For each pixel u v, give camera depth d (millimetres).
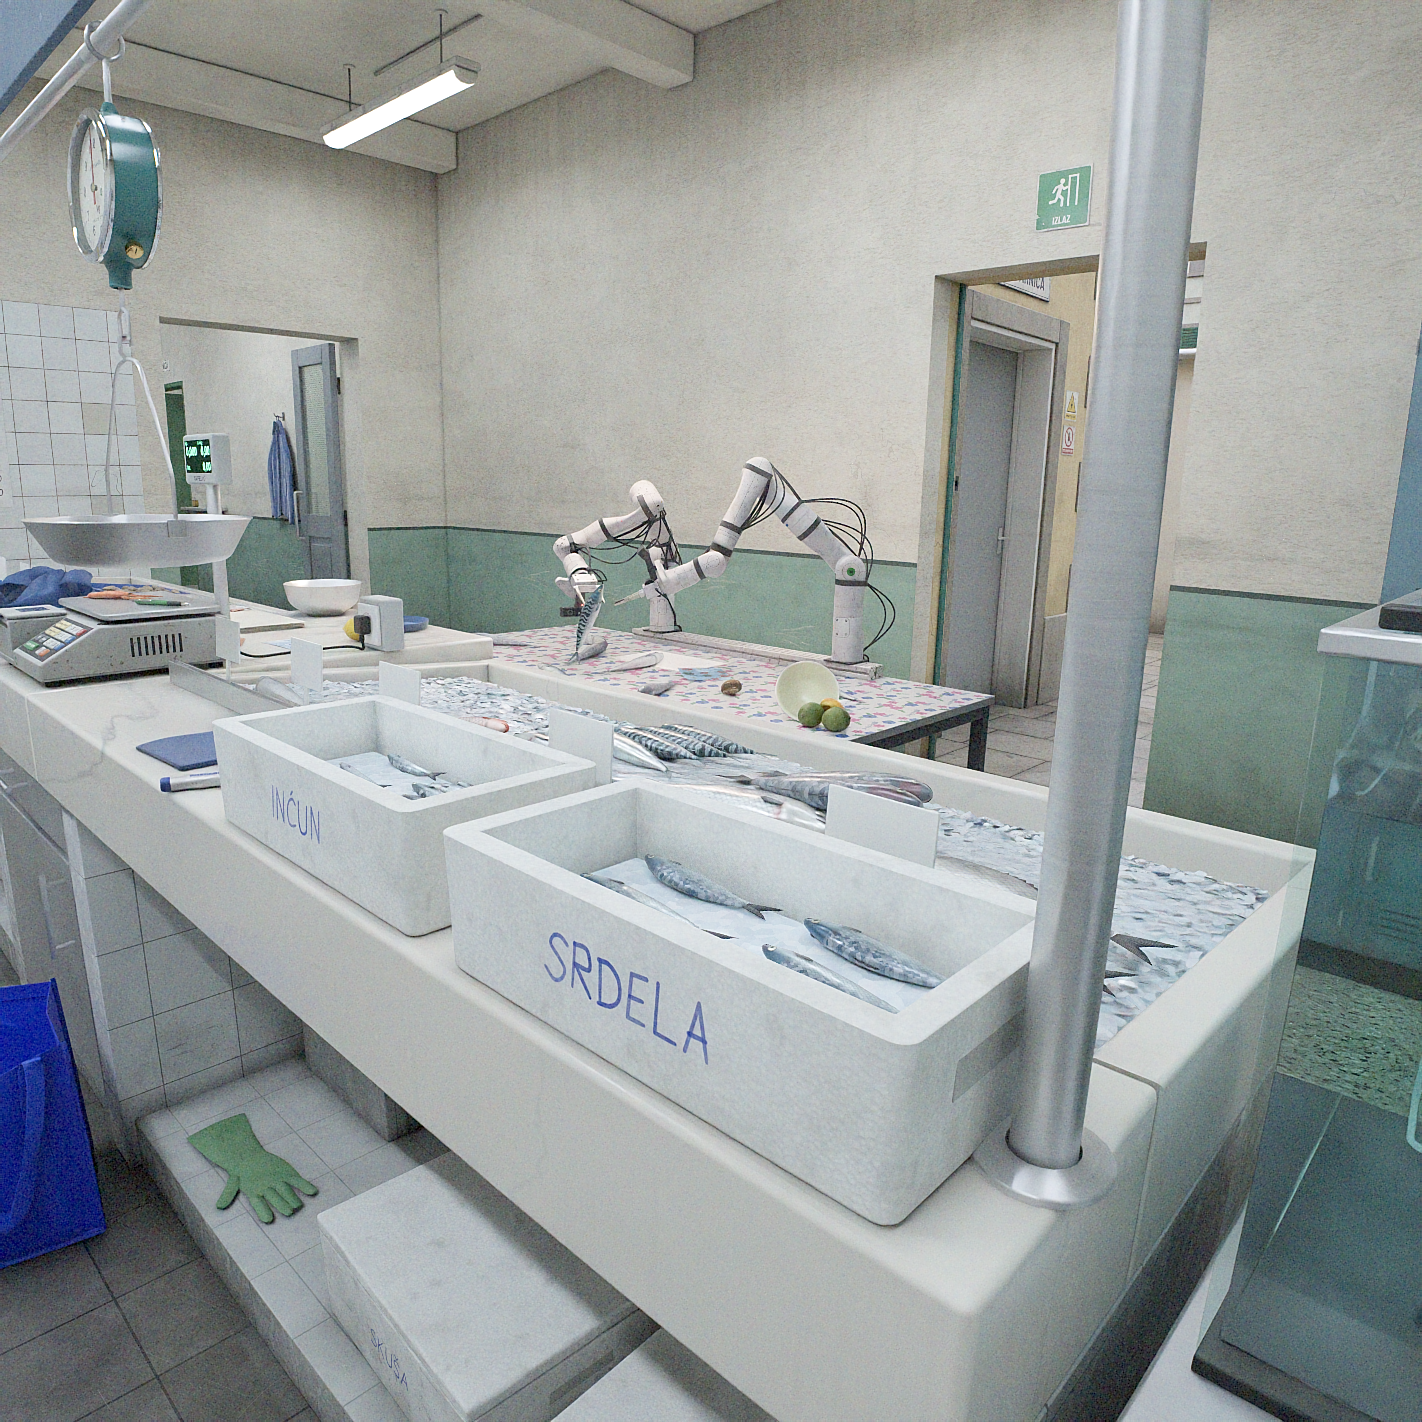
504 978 679
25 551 4575
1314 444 2904
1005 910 597
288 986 943
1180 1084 634
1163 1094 605
